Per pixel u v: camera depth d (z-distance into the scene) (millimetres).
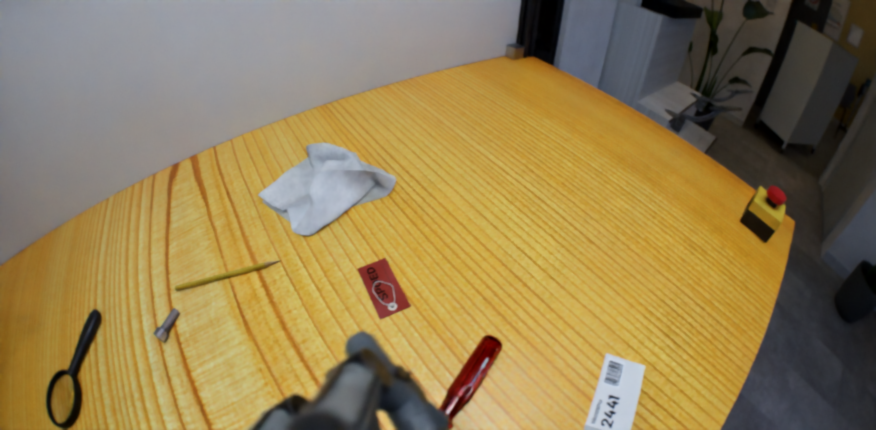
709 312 352
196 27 421
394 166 538
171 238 389
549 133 634
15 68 183
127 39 340
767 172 1918
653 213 486
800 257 1313
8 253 248
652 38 1336
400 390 114
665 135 669
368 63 693
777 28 1783
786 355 911
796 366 860
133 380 226
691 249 432
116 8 298
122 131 407
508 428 265
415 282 384
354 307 353
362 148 570
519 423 268
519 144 601
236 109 557
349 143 580
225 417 234
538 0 825
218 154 544
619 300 373
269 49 538
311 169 521
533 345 331
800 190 1788
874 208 935
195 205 444
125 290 308
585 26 1312
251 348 298
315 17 560
